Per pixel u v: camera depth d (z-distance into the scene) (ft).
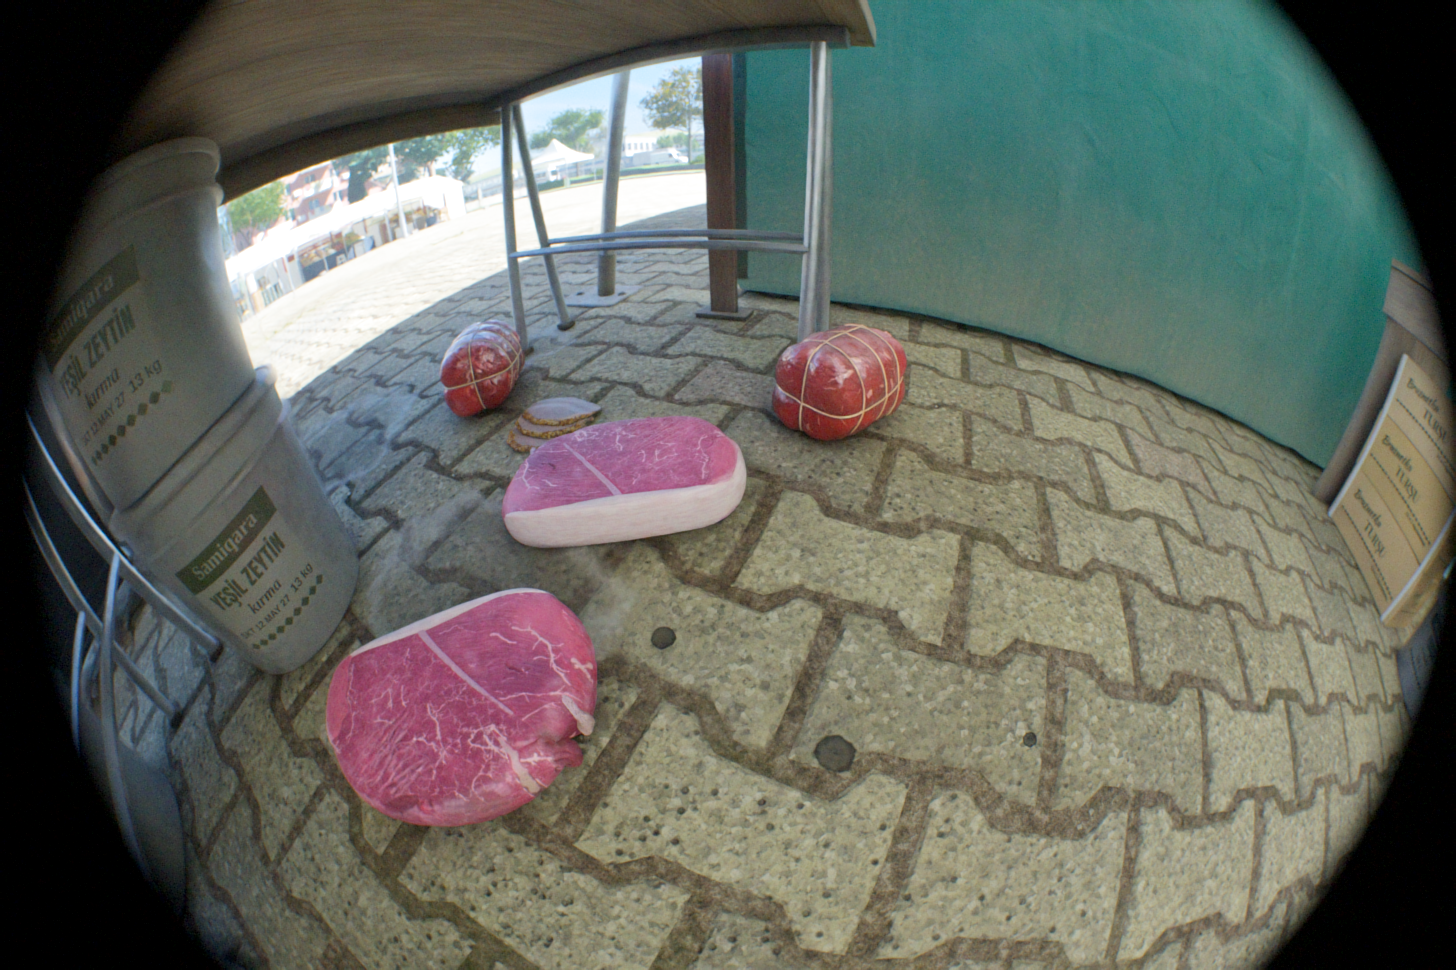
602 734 0.985
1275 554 1.136
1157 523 1.457
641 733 1.002
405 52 0.687
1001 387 2.364
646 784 0.886
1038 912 0.496
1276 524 1.303
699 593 1.344
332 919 0.332
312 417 2.478
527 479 1.497
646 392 2.310
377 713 0.757
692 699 1.086
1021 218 2.321
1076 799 0.711
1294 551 1.103
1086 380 2.543
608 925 0.584
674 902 0.648
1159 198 1.633
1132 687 0.926
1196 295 1.868
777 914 0.630
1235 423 2.244
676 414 2.123
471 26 0.720
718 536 1.525
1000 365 2.609
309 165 0.991
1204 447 1.927
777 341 2.780
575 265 5.069
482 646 0.966
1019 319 2.780
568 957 0.497
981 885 0.605
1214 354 2.014
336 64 0.493
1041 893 0.536
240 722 0.679
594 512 1.366
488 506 1.647
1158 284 2.037
